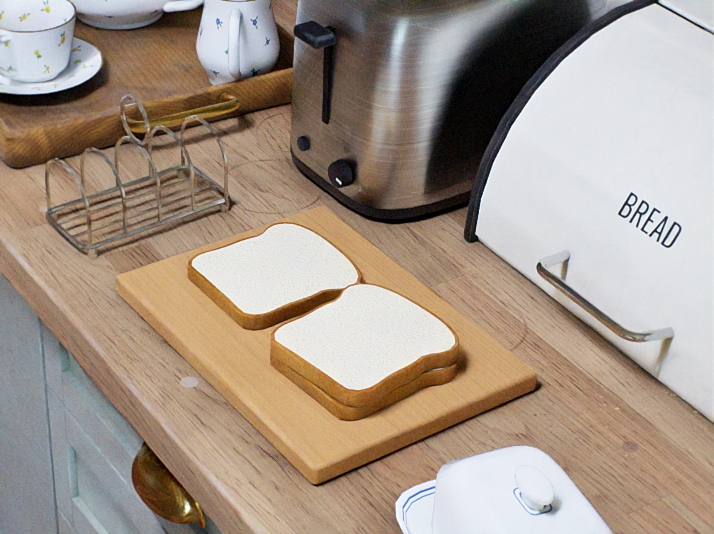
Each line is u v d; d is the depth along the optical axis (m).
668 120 1.293
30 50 1.566
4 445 1.755
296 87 1.468
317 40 1.370
